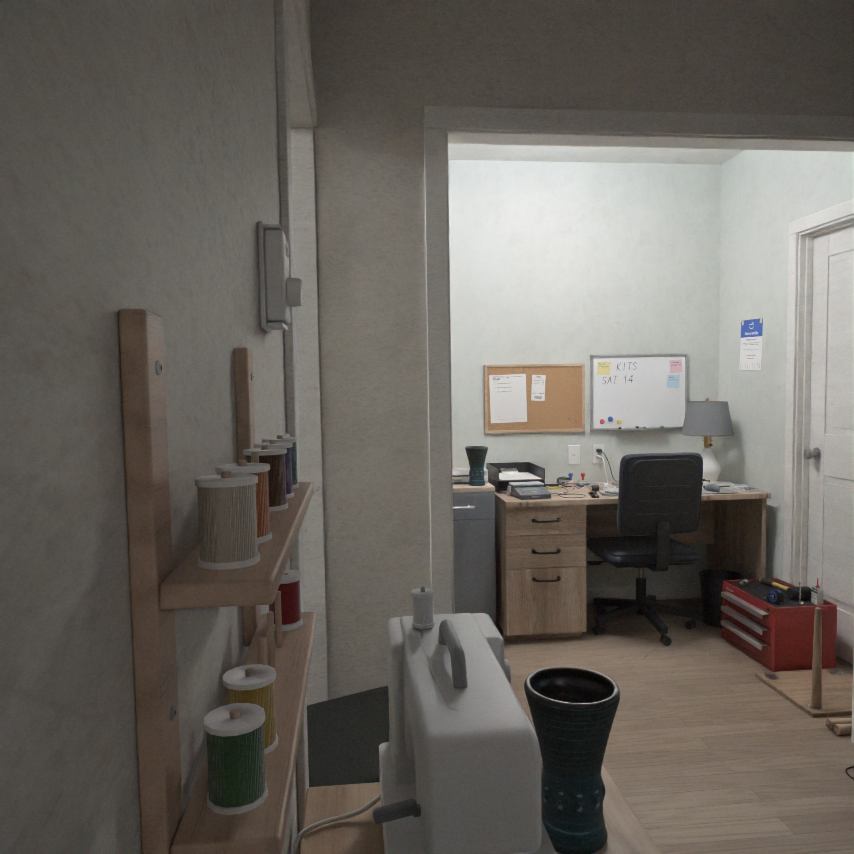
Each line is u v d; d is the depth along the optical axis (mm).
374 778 1603
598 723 863
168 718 326
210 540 337
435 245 2213
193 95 467
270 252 786
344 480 2243
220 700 512
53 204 241
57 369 241
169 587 313
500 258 4107
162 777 318
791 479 3577
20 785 208
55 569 236
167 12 403
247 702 394
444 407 2248
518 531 3582
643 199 4175
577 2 2226
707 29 2275
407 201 2209
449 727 657
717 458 4326
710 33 2277
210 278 510
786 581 3638
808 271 3490
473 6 2192
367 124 2181
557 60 2230
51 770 229
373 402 2237
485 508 3659
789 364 3571
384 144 2190
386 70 2177
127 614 309
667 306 4232
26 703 213
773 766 2446
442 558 2278
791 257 3535
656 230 4195
